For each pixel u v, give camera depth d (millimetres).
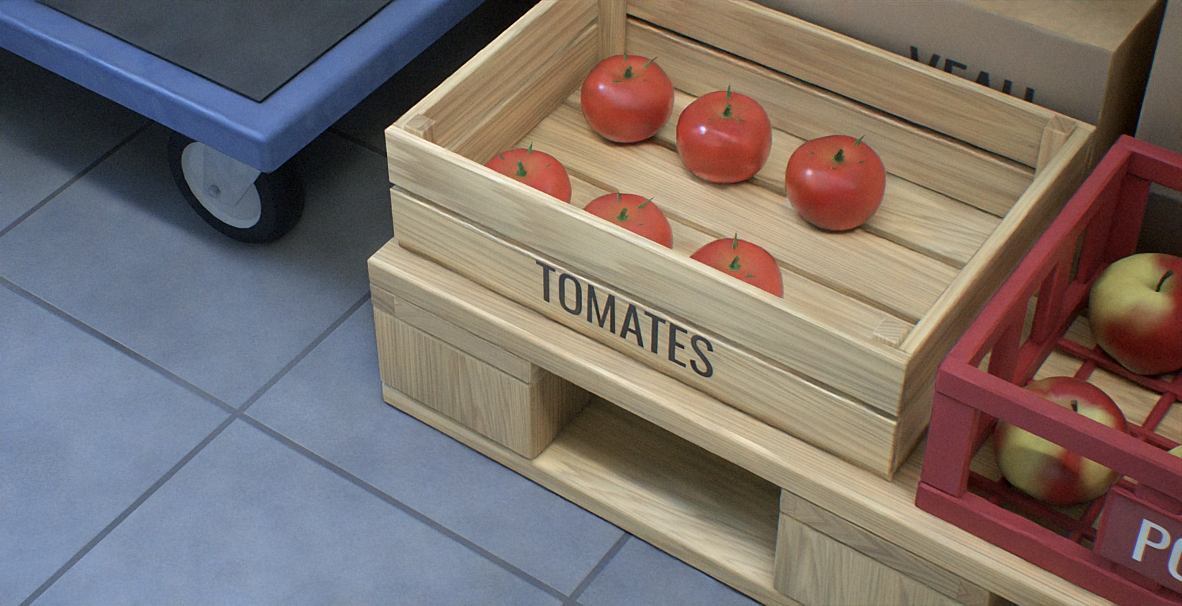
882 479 1172
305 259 1566
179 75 1433
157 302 1537
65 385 1474
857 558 1191
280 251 1574
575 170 1395
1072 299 1247
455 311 1313
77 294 1550
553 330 1284
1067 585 1106
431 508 1363
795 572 1239
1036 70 1257
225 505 1376
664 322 1211
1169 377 1222
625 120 1382
